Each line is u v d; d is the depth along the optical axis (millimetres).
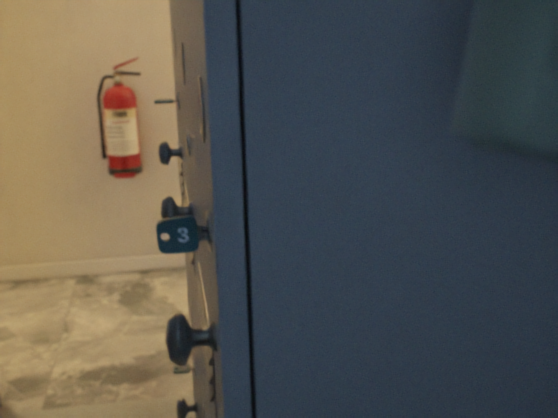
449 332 486
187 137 755
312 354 476
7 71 3364
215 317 499
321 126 438
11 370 2756
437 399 498
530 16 176
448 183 459
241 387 476
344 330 475
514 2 180
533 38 175
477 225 469
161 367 2743
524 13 177
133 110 3346
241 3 414
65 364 2787
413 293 475
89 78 3422
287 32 421
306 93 432
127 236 3640
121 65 3322
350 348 479
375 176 451
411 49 434
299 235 454
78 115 3458
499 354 495
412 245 466
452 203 463
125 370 2729
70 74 3406
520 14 178
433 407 499
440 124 448
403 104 442
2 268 3580
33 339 2994
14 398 2567
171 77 3473
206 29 416
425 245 468
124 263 3660
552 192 471
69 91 3424
